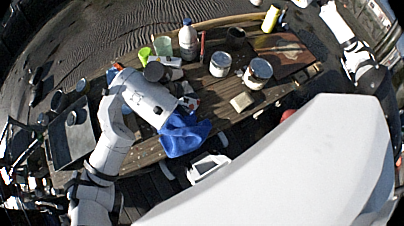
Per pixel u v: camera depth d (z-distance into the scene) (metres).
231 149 1.383
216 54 0.634
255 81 0.618
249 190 0.062
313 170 0.052
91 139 0.584
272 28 0.789
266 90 0.692
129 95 0.232
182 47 0.643
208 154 0.702
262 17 0.803
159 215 0.066
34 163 0.663
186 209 0.065
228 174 0.084
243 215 0.051
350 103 0.066
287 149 0.071
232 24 0.849
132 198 1.189
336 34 0.238
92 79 0.696
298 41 0.828
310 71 0.718
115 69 0.710
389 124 0.055
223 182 0.073
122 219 1.095
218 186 0.071
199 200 0.068
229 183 0.070
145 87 0.238
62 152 0.546
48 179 0.577
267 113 1.518
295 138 0.074
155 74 0.227
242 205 0.056
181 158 1.163
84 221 0.130
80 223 0.121
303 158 0.061
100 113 0.226
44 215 0.757
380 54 1.608
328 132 0.063
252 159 0.079
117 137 0.234
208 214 0.058
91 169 0.224
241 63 0.739
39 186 0.628
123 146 0.244
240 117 0.644
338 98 0.077
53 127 0.586
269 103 0.670
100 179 0.232
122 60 0.736
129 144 0.254
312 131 0.071
